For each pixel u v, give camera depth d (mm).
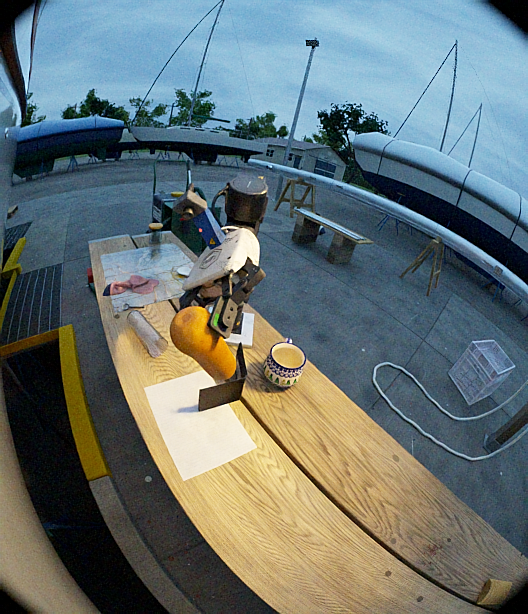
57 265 1891
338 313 2166
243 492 365
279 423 508
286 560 258
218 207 2087
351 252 3294
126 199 4243
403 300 2758
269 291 2230
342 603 168
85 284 1751
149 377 531
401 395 1465
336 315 2132
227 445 441
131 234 2756
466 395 1533
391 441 497
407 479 406
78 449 710
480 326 2810
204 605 365
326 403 575
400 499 364
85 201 3932
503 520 508
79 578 626
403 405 1391
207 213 318
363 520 328
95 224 2898
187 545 593
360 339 1910
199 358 277
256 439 466
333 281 2706
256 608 384
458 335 2373
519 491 646
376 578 208
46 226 2655
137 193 4799
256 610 374
